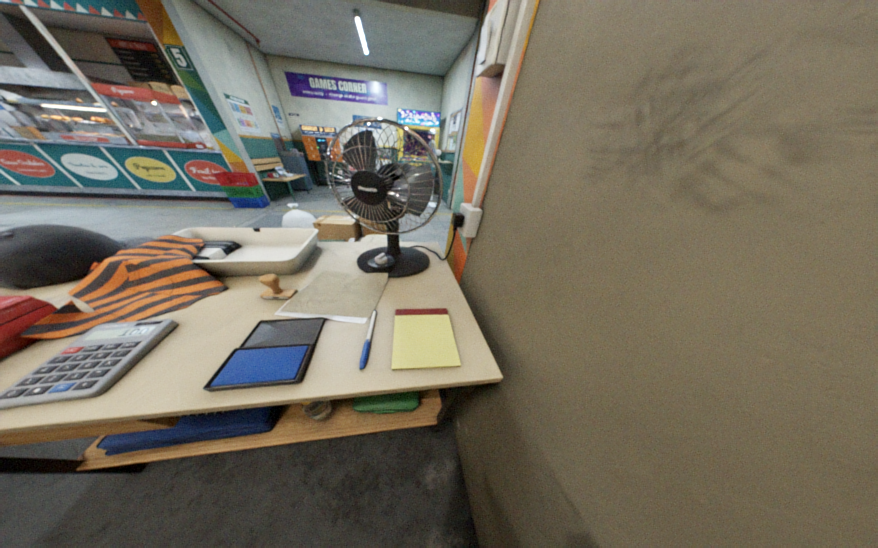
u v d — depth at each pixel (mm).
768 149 109
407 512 625
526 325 322
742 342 120
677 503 151
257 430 610
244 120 3192
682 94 140
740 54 116
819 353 98
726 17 121
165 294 420
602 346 202
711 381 132
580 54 214
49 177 2991
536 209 289
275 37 3150
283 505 622
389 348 349
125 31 3291
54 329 330
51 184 3054
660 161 153
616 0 178
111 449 554
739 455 122
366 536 582
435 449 761
